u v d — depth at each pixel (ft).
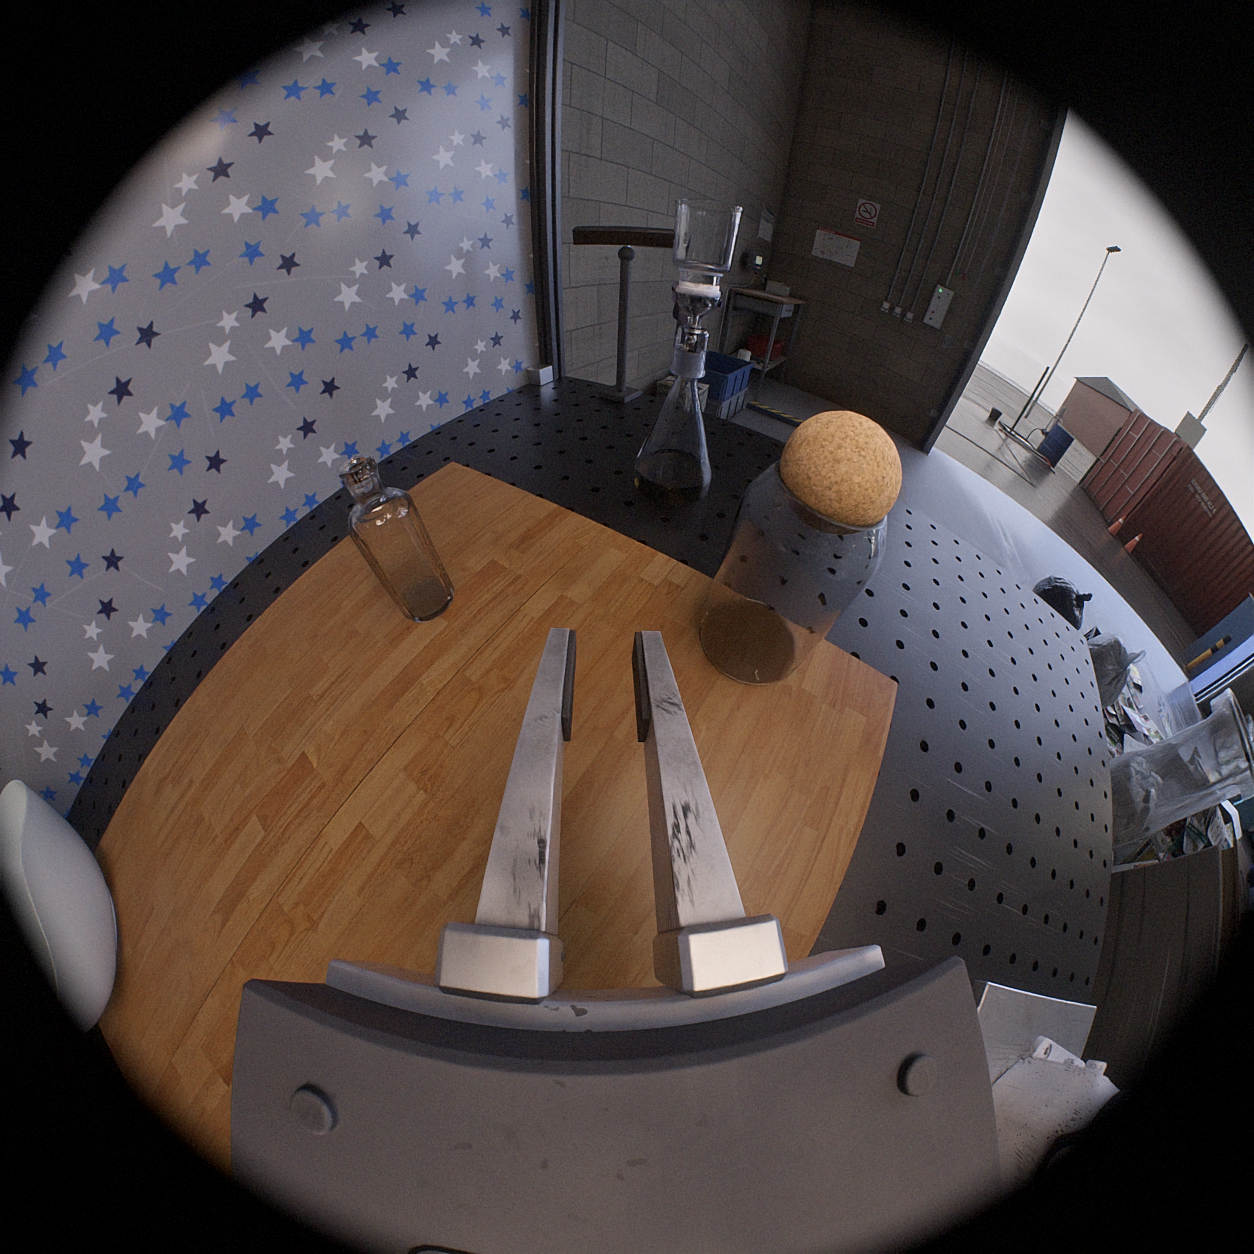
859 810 0.777
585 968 0.573
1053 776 0.779
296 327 0.809
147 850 0.432
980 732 0.896
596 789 0.802
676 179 3.321
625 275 1.377
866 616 1.139
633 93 1.602
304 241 0.577
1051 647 1.131
